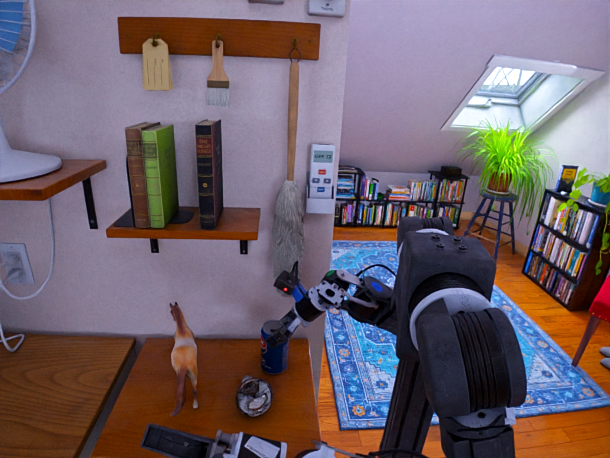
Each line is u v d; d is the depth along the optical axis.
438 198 3.911
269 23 0.679
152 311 0.916
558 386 1.819
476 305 0.398
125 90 0.720
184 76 0.720
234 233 0.692
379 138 3.424
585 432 1.544
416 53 2.384
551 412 1.655
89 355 0.840
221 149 0.753
